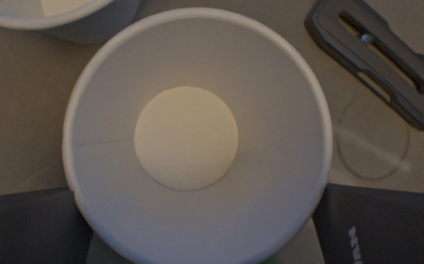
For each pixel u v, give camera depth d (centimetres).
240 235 13.6
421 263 6.0
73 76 20.1
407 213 6.7
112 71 12.5
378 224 8.0
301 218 12.1
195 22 12.0
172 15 11.5
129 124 18.4
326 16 20.7
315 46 22.0
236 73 16.1
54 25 11.0
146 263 11.3
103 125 14.2
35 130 19.8
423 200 7.3
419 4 23.2
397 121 22.8
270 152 16.3
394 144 22.8
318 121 12.4
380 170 22.6
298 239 21.9
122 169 16.4
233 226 14.6
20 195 9.0
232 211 15.9
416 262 6.2
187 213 16.8
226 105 20.4
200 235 14.4
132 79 14.9
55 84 20.0
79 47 20.2
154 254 11.9
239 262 11.8
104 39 19.5
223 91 19.1
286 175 14.4
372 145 22.6
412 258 6.3
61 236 9.7
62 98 20.0
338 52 20.9
